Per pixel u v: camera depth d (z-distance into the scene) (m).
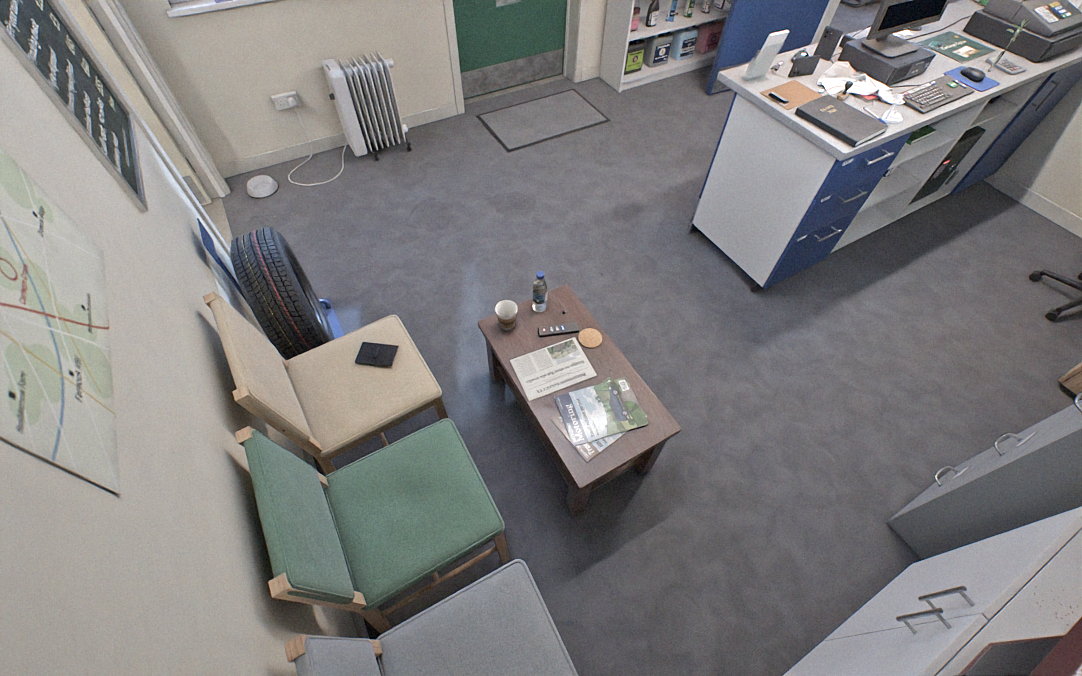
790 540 1.997
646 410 1.864
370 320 2.603
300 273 2.422
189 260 1.676
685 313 2.692
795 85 2.312
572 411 1.842
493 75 3.912
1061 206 3.189
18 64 1.068
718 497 2.094
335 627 1.493
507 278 2.809
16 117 0.961
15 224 0.800
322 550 1.254
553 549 1.952
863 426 2.313
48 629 0.543
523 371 1.945
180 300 1.416
